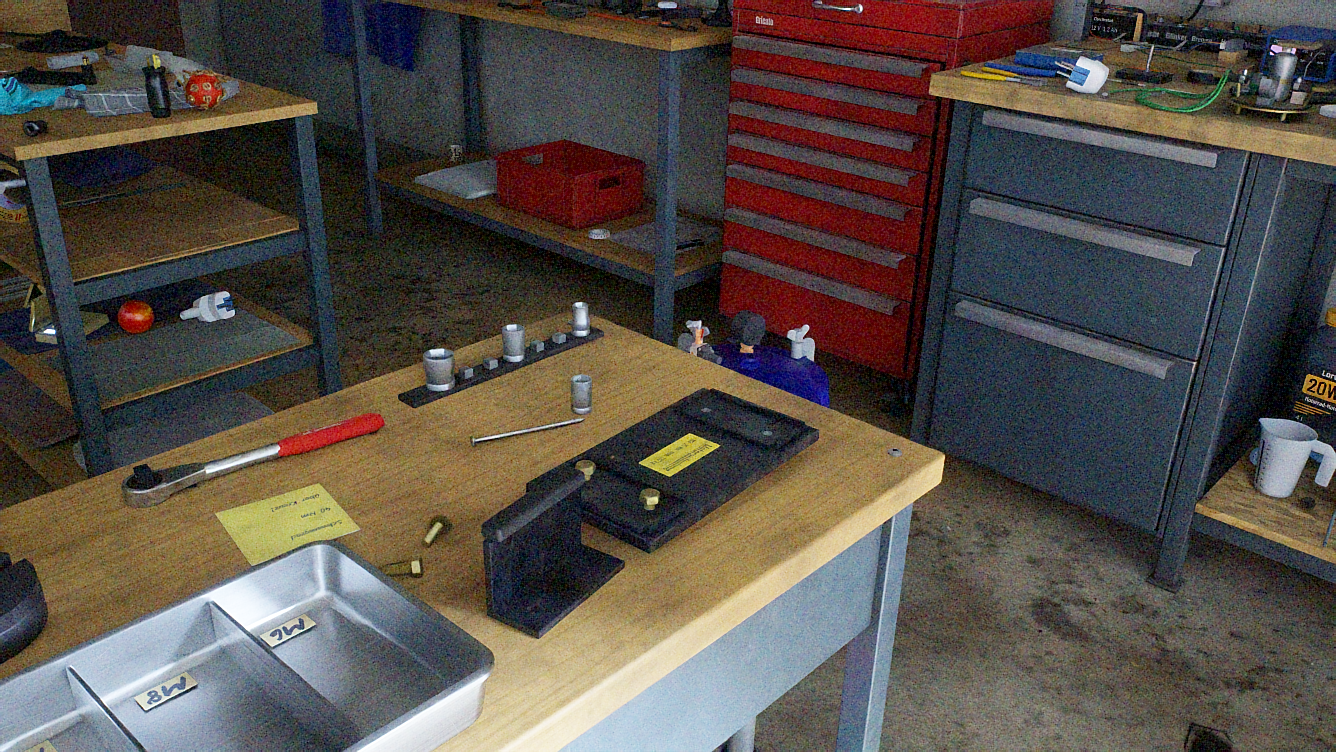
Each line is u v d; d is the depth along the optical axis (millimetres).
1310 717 1855
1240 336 1943
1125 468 2139
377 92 4630
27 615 658
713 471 817
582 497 780
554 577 727
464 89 4142
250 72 5296
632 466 821
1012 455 2301
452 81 4267
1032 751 1769
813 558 790
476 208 3583
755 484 853
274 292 3472
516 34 3939
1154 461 2095
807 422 947
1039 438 2247
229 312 2330
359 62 3756
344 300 3426
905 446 913
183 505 806
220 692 627
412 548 764
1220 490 2128
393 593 657
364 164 3913
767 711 1837
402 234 4013
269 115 1993
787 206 2748
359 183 4594
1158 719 1842
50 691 594
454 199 3667
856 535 829
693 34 2838
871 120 2512
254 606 674
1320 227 2316
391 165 4724
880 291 2636
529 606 701
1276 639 2040
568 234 3366
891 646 983
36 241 1796
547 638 681
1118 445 2135
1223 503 2085
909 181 2493
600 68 3708
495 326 3271
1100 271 2055
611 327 1124
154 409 2027
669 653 688
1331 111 1849
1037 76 2132
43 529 774
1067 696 1887
